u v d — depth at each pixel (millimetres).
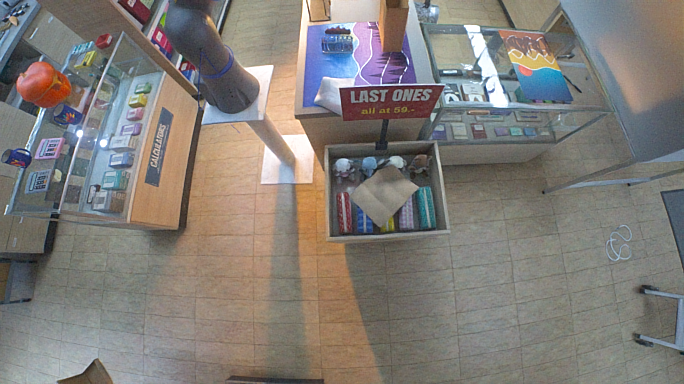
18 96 1434
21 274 1607
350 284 1623
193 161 1882
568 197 1766
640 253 1611
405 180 1143
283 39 2269
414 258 1666
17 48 1433
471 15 2362
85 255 1671
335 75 1029
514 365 1429
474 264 1643
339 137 1231
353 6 1169
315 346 1505
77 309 1539
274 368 1459
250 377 1428
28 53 1512
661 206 1720
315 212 1768
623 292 1530
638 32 895
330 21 1136
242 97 977
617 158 1862
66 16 1028
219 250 1693
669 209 1704
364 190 1113
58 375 1373
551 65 1051
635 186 1781
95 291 1586
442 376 1430
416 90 707
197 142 1942
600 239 1659
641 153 972
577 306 1522
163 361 1452
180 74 1692
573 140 1916
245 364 1464
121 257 1670
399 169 1151
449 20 2331
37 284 1586
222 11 2257
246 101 1010
